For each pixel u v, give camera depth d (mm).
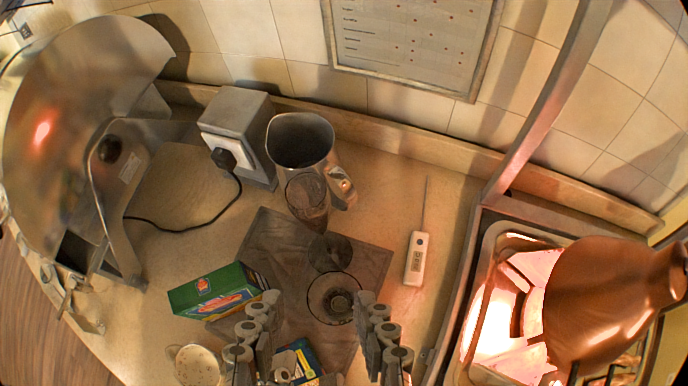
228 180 624
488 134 506
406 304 486
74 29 264
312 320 486
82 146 355
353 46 448
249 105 485
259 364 130
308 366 417
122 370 441
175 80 708
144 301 514
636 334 139
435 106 503
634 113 292
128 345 469
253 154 513
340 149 634
